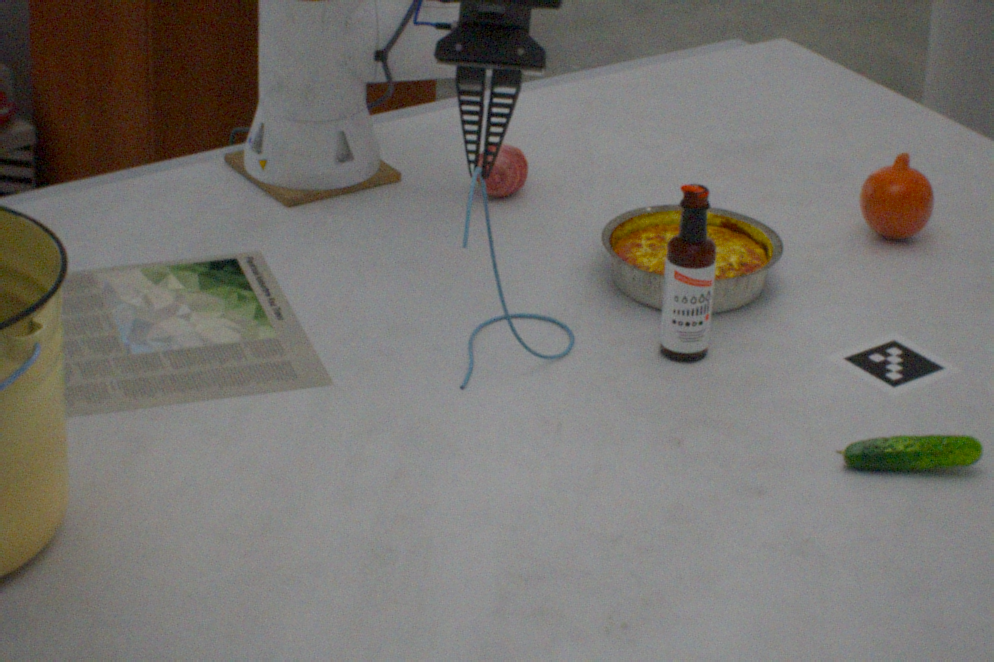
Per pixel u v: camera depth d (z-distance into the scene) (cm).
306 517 202.9
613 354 231.3
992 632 190.7
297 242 250.8
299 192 259.5
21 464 187.0
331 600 191.8
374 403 220.9
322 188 260.2
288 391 222.3
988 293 246.3
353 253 249.0
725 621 191.2
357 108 260.9
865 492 209.9
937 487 211.0
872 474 212.7
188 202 258.8
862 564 199.4
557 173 269.3
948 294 245.7
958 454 211.5
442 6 256.6
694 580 196.4
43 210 255.7
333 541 199.7
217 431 215.2
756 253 245.6
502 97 213.2
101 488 205.5
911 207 252.4
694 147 277.5
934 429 220.3
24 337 183.0
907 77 542.7
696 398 224.1
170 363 226.1
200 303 237.5
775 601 194.0
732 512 206.2
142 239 250.2
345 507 204.6
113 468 208.6
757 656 186.9
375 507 204.8
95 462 209.4
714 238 248.1
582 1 578.8
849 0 588.4
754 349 233.3
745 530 203.6
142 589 191.9
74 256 246.0
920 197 252.7
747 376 228.3
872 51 556.8
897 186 252.4
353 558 197.5
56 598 190.1
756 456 214.9
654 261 242.5
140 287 240.1
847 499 208.7
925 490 210.5
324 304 238.4
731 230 250.7
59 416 191.8
